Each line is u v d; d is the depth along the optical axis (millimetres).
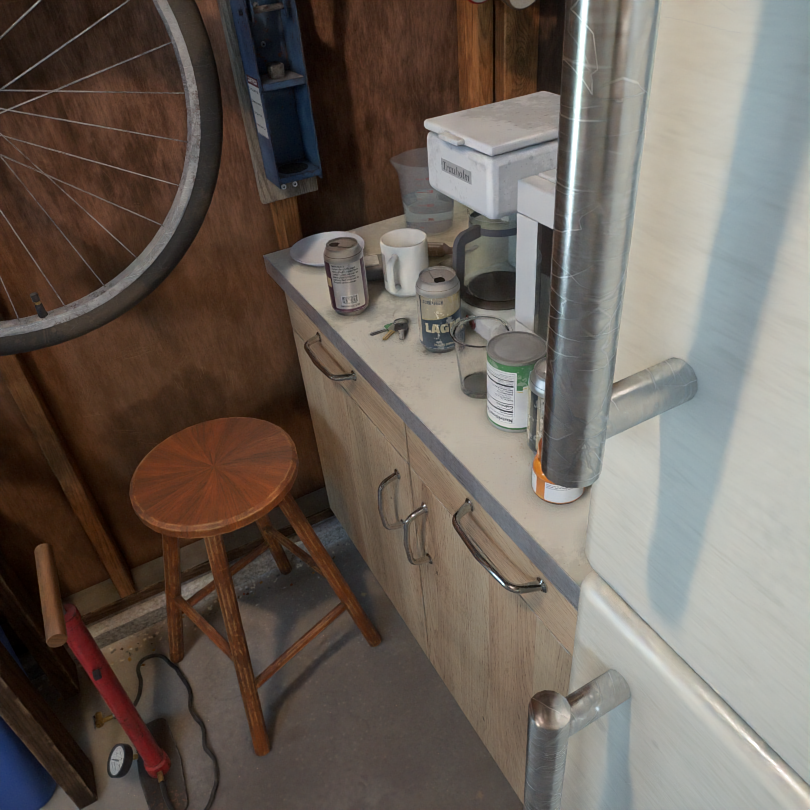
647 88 167
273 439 1367
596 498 339
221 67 1312
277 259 1376
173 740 1523
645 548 316
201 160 988
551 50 1443
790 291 204
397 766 1449
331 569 1494
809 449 218
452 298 998
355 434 1356
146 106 1284
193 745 1522
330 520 1945
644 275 255
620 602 369
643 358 271
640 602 336
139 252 1412
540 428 812
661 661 344
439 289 985
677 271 240
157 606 1760
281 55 1247
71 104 1226
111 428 1582
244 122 1287
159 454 1359
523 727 1080
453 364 1029
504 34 1422
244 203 1465
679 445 271
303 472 1936
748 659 280
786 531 238
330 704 1571
